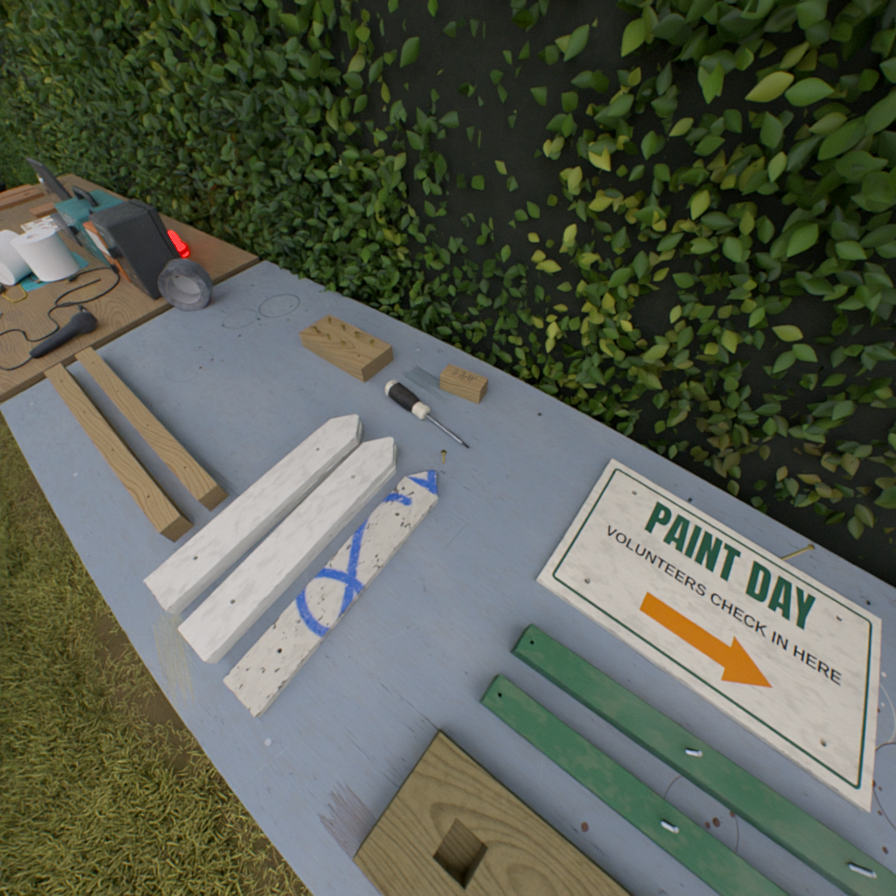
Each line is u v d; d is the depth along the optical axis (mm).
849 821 334
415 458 614
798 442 521
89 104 1219
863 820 333
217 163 886
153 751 907
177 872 763
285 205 793
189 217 1192
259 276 971
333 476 554
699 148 349
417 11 450
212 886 748
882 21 247
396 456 608
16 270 959
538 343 732
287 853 326
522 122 475
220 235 1126
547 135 468
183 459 562
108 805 819
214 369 743
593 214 498
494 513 557
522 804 327
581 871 296
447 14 433
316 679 422
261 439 634
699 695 408
